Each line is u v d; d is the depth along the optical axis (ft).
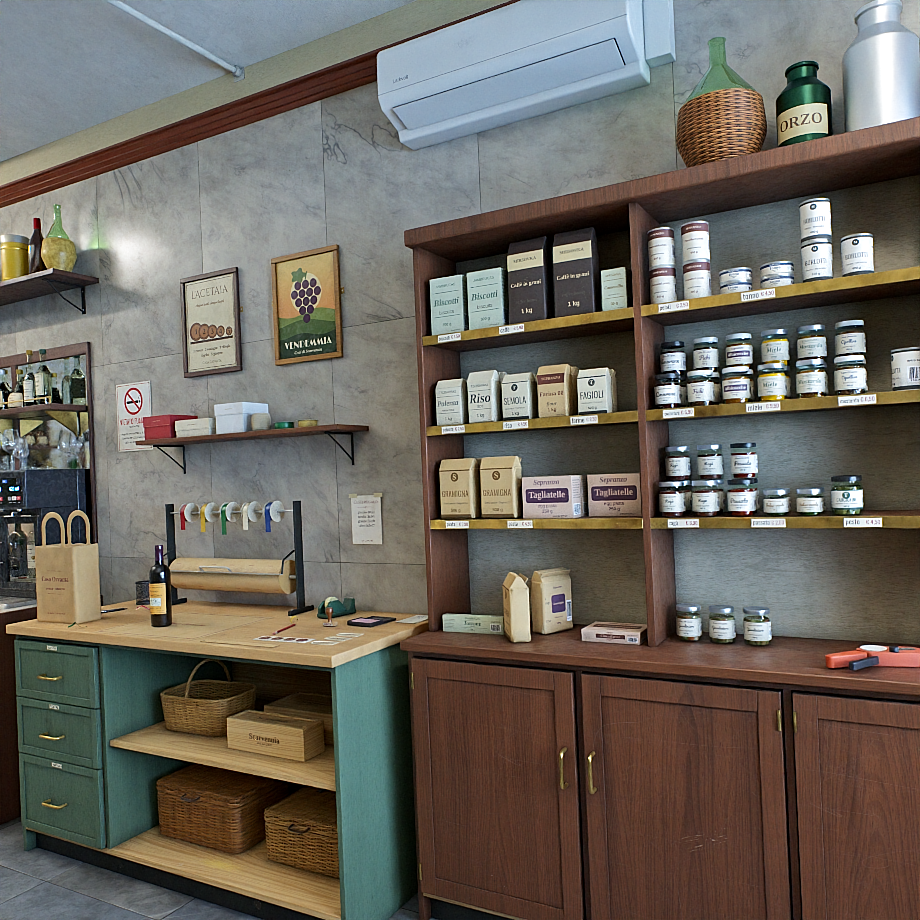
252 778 9.744
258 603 11.045
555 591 8.283
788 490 7.179
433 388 8.796
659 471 7.793
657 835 6.955
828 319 7.425
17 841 10.559
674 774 6.874
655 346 7.849
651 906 6.992
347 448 10.249
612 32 7.741
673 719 6.871
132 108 12.093
